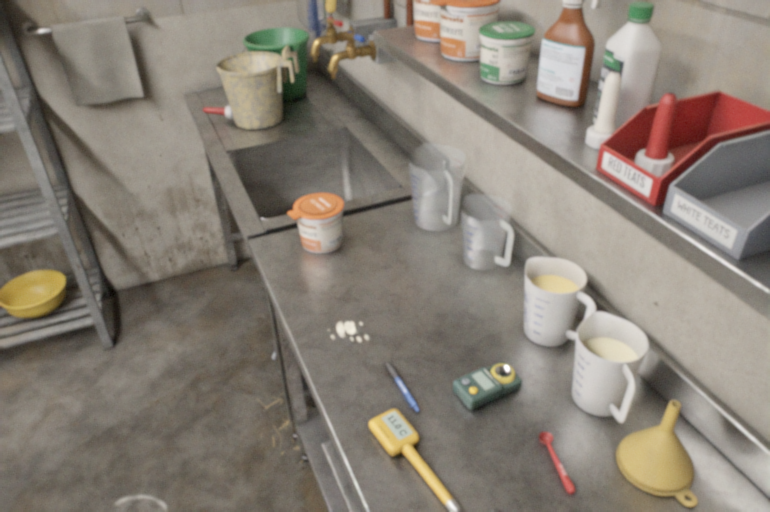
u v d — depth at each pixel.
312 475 2.110
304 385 2.266
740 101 0.860
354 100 2.435
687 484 1.011
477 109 1.114
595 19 1.121
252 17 2.577
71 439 2.268
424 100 1.883
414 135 1.972
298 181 2.296
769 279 0.661
